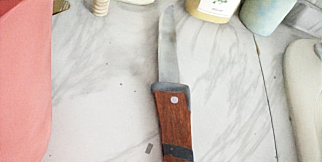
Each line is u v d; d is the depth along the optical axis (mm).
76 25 295
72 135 217
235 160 243
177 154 220
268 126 279
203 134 252
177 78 273
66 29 288
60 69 254
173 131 232
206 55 321
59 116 224
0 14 62
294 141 276
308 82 332
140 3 341
